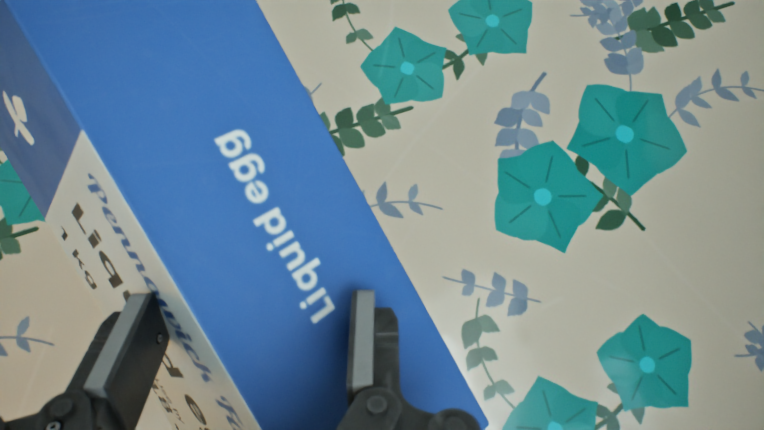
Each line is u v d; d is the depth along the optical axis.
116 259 0.194
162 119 0.169
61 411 0.141
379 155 0.490
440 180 0.488
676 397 0.457
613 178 0.496
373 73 0.507
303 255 0.183
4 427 0.140
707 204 0.495
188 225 0.166
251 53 0.189
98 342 0.167
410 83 0.507
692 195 0.496
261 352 0.170
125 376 0.159
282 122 0.190
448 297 0.466
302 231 0.185
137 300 0.175
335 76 0.505
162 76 0.171
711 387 0.460
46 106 0.170
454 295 0.466
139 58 0.169
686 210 0.493
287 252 0.181
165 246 0.161
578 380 0.456
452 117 0.501
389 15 0.521
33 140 0.201
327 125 0.494
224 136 0.178
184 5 0.180
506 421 0.446
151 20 0.173
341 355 0.183
